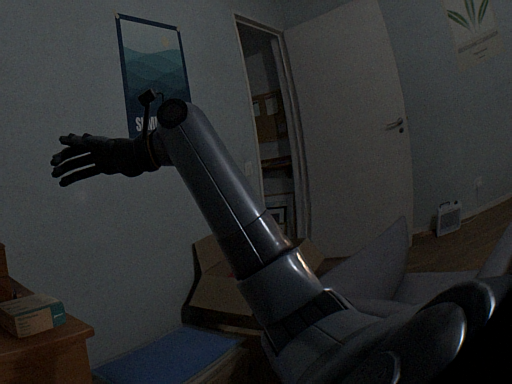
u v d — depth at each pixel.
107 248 0.965
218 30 1.899
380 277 0.540
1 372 0.275
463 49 1.400
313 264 0.981
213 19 1.905
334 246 1.720
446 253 0.800
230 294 0.918
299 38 2.450
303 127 2.269
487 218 0.716
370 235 1.512
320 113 2.174
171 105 0.425
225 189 0.319
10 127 0.942
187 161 0.368
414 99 1.706
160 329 0.918
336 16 2.196
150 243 1.075
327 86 2.172
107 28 1.340
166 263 1.078
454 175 1.223
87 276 0.875
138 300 0.933
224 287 0.966
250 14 2.296
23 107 0.995
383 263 0.585
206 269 1.125
